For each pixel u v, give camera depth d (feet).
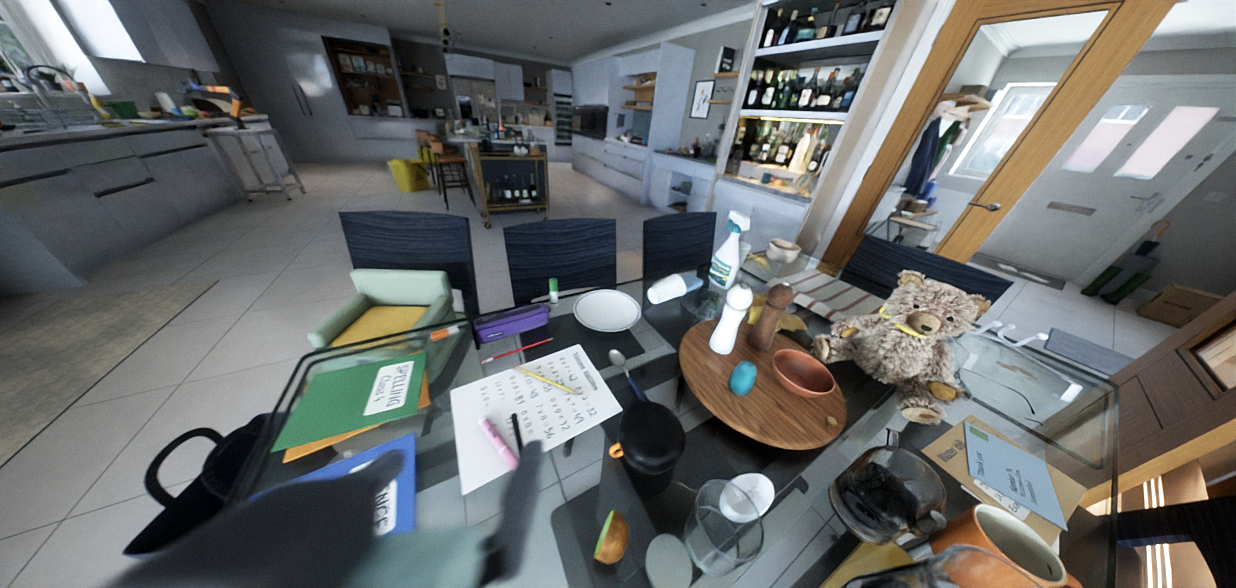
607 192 17.174
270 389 4.197
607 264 3.978
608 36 15.082
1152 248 9.040
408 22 15.485
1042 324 7.752
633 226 12.119
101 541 2.592
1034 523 1.390
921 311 1.882
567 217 12.448
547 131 24.175
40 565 2.392
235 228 8.839
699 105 12.733
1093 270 10.323
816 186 6.260
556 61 23.397
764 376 1.991
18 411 3.484
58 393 3.757
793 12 6.319
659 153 13.741
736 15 10.367
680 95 13.115
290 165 11.789
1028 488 1.535
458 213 11.759
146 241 7.469
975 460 1.661
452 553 0.255
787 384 1.793
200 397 3.972
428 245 3.535
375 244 3.415
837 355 2.281
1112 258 9.945
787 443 1.572
